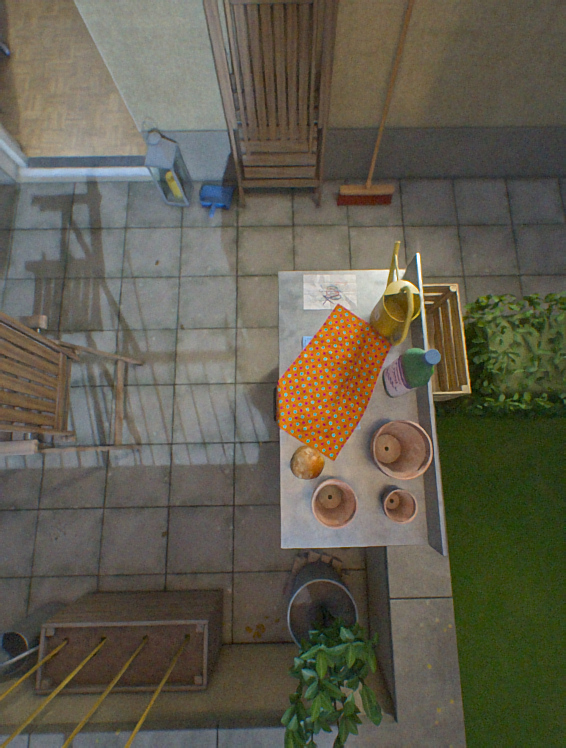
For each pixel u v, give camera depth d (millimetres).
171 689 1273
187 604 1447
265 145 1654
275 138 1627
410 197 1995
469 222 1969
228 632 1580
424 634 1132
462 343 1089
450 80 1479
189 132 1691
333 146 1786
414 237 1949
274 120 1551
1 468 1705
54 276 1892
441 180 2018
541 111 1628
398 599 1154
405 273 929
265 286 1889
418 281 840
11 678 1366
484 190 2007
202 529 1660
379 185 1897
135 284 1886
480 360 1153
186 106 1570
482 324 1131
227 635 1578
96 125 2069
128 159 2023
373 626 1500
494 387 1093
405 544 805
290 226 1956
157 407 1765
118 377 1640
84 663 1191
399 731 1082
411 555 1176
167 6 1211
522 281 1905
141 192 1989
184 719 1145
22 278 1890
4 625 1579
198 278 1895
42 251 1918
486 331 1167
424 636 1131
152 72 1424
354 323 900
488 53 1379
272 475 1708
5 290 1874
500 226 1966
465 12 1245
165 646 1321
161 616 1350
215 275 1901
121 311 1857
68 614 1381
